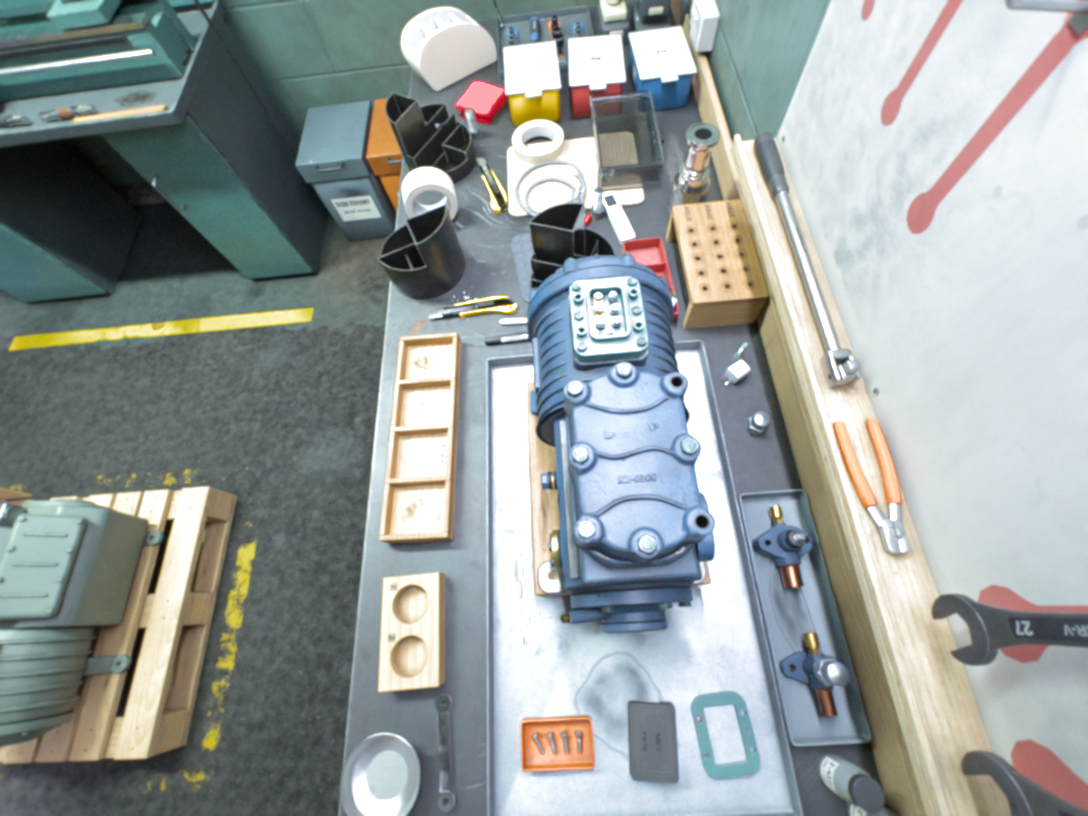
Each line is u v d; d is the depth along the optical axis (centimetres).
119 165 218.9
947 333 44.8
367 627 71.7
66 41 136.4
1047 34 33.5
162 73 146.0
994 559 41.6
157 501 159.8
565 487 49.3
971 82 40.0
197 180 163.1
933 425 47.5
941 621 47.5
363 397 186.0
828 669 57.1
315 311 204.5
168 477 178.8
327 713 143.7
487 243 99.7
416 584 70.3
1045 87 34.0
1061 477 35.2
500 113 115.8
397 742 64.1
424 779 63.6
